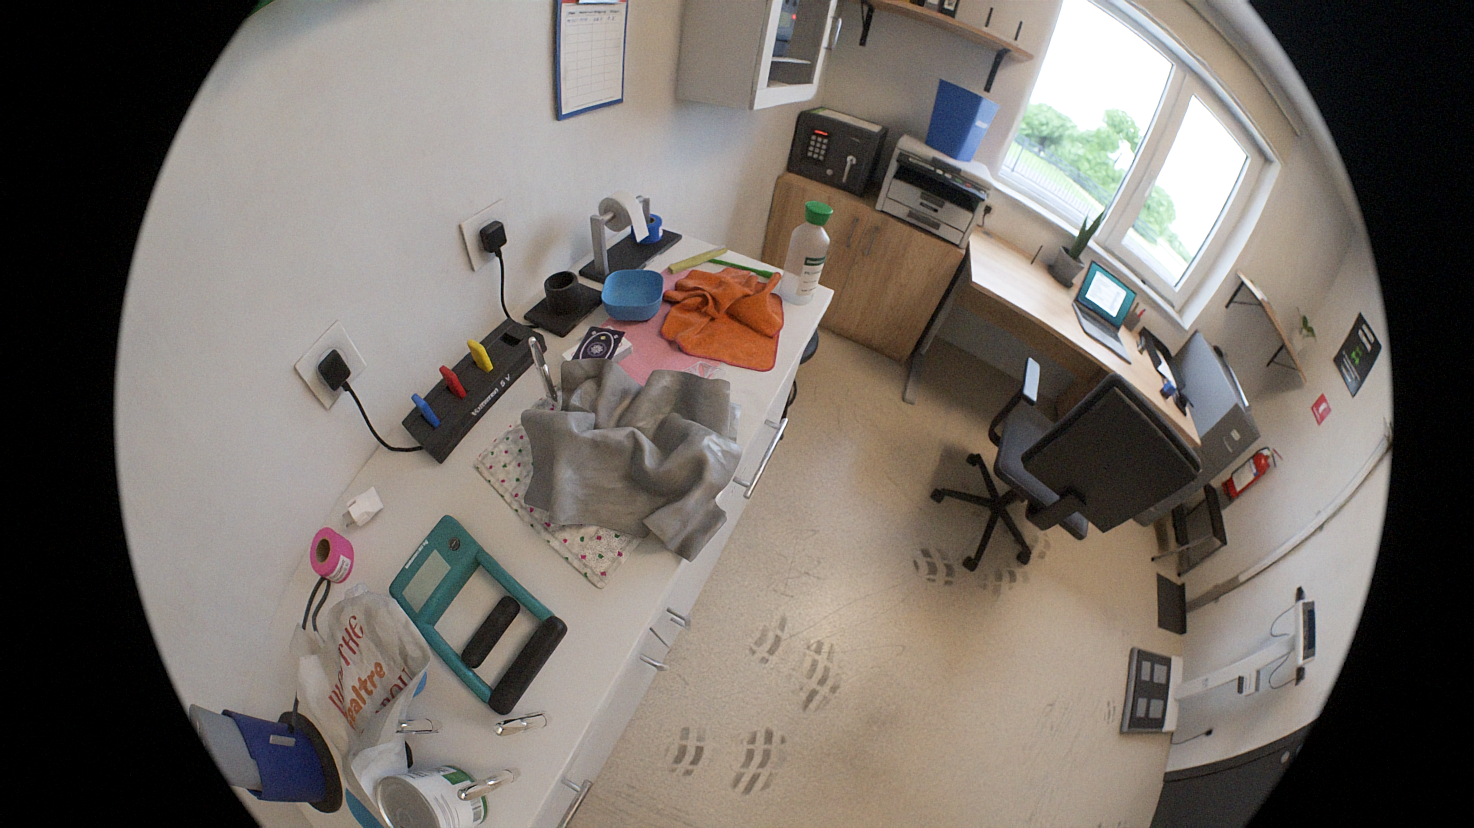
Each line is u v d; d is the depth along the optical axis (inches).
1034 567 54.31
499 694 10.42
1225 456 38.98
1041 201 58.41
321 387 11.01
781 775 33.94
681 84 25.90
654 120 26.73
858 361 76.54
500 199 17.98
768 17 19.49
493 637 11.82
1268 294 27.58
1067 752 33.42
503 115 14.75
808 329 26.32
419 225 13.78
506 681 10.83
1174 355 54.35
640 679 26.50
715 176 41.47
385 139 9.25
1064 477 34.70
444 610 12.16
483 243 17.99
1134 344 52.50
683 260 27.94
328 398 11.60
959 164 46.87
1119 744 31.86
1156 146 34.77
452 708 10.01
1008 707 39.70
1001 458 44.36
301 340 9.32
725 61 23.30
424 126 10.82
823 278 70.49
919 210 53.85
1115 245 53.88
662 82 24.55
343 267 10.43
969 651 45.29
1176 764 21.56
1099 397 27.79
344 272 10.60
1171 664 38.39
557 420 15.18
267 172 4.13
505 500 16.19
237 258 4.33
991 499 56.16
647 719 36.30
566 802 17.43
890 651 44.94
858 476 60.83
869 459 63.05
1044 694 40.53
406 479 15.41
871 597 49.40
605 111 21.53
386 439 16.33
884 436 66.36
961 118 42.86
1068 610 49.54
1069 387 74.97
